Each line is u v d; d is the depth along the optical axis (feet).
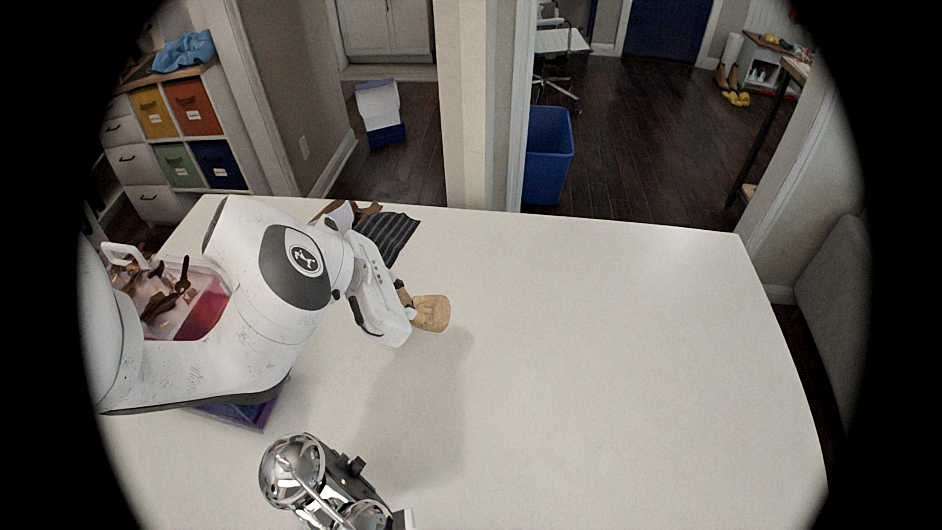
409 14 11.031
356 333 2.537
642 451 2.015
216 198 3.564
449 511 1.849
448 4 2.427
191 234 3.226
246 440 2.060
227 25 4.460
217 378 1.129
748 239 5.014
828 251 4.484
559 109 7.636
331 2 10.719
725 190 7.716
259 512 1.816
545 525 1.800
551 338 2.496
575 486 1.914
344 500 0.785
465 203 3.615
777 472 1.876
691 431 2.071
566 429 2.110
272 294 1.101
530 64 3.816
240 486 1.894
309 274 1.197
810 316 4.802
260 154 5.941
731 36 11.075
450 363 2.386
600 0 11.613
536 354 2.420
